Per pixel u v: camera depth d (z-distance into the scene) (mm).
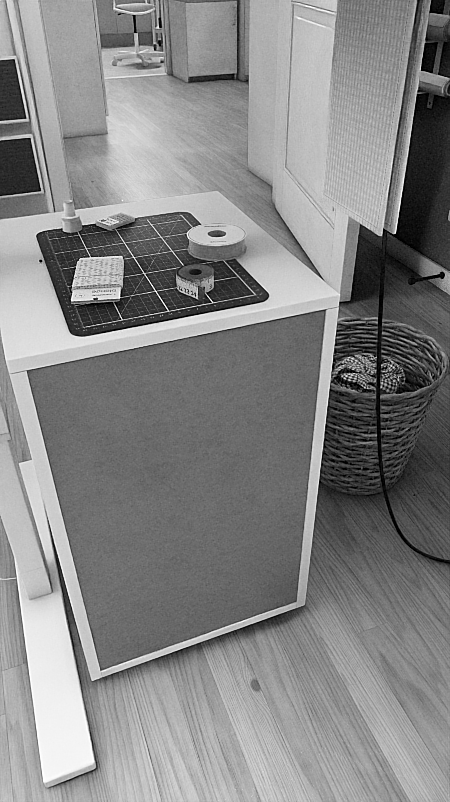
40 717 903
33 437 631
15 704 949
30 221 865
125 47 7345
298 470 819
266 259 751
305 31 2054
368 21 596
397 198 639
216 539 838
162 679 979
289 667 993
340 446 1215
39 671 961
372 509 1270
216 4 5053
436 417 1516
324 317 687
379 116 613
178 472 739
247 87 5148
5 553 1187
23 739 907
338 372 1232
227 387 692
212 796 843
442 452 1411
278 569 933
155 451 707
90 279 680
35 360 583
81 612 816
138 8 5899
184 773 867
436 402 1566
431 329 1865
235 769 871
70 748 867
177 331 623
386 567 1151
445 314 1940
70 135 3824
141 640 906
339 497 1299
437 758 880
